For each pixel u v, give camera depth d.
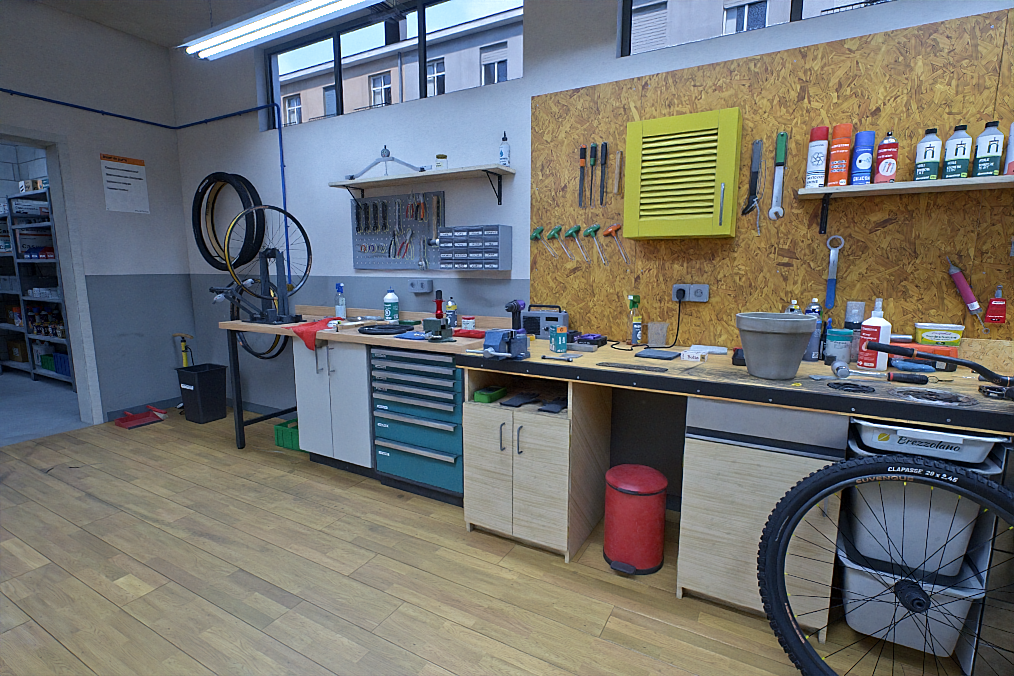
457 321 2.956
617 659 1.540
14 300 5.830
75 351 3.759
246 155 3.738
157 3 3.357
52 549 2.133
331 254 3.431
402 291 3.161
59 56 3.452
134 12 3.477
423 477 2.550
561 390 2.375
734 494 1.659
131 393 3.991
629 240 2.410
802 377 1.707
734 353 2.001
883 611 1.463
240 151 3.766
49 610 1.757
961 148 1.708
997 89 1.719
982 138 1.683
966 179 1.656
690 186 2.062
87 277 3.683
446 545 2.165
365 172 3.052
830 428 1.497
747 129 2.104
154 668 1.505
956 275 1.808
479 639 1.622
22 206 5.131
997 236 1.768
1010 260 1.759
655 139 2.106
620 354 2.143
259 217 3.635
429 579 1.931
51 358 5.103
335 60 3.287
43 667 1.509
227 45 2.841
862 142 1.852
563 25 2.433
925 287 1.884
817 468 1.528
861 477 1.380
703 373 1.769
